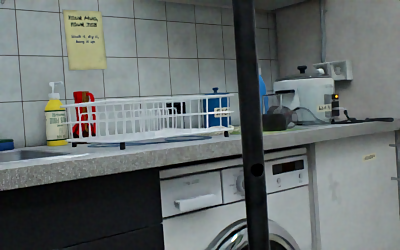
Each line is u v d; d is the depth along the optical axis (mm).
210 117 1849
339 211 1589
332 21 2042
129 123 1770
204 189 1264
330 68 2012
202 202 1225
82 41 1660
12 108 1507
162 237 1145
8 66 1502
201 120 1985
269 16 2260
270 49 2259
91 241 1032
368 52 1920
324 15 2072
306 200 1531
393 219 1800
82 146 1391
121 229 1077
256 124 620
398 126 1762
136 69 1795
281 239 1385
